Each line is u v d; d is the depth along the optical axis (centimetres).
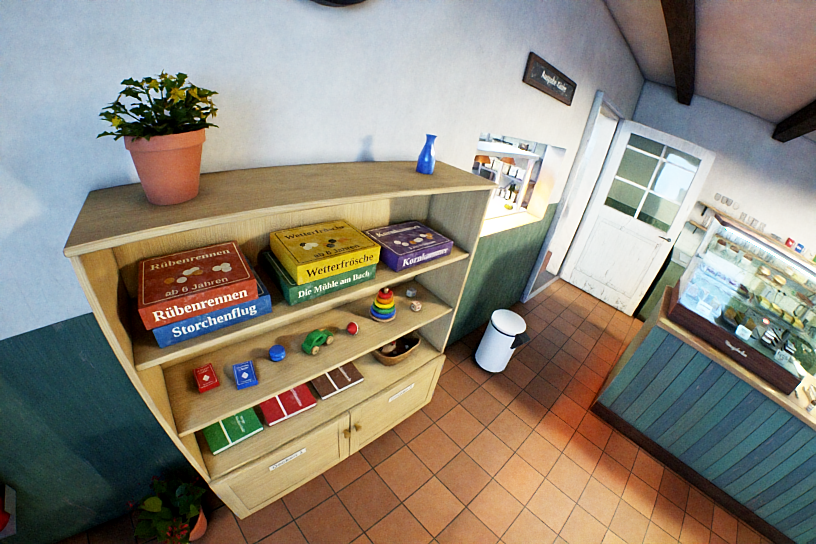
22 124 31.7
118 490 81.3
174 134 41.9
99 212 41.3
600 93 203.9
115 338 43.6
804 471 93.2
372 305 125.1
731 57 138.9
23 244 40.0
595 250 337.8
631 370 174.2
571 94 175.4
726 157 250.5
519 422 185.4
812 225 195.5
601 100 205.7
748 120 221.4
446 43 96.7
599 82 202.0
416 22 84.5
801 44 79.6
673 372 153.7
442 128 118.4
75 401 60.5
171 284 57.5
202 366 83.7
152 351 54.3
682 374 149.6
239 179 66.1
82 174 45.6
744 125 226.2
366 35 76.9
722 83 189.1
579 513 134.2
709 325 138.4
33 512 52.4
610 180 302.5
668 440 160.3
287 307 77.4
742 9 86.8
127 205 45.5
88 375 62.0
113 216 41.2
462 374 214.6
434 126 114.9
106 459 73.9
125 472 81.7
